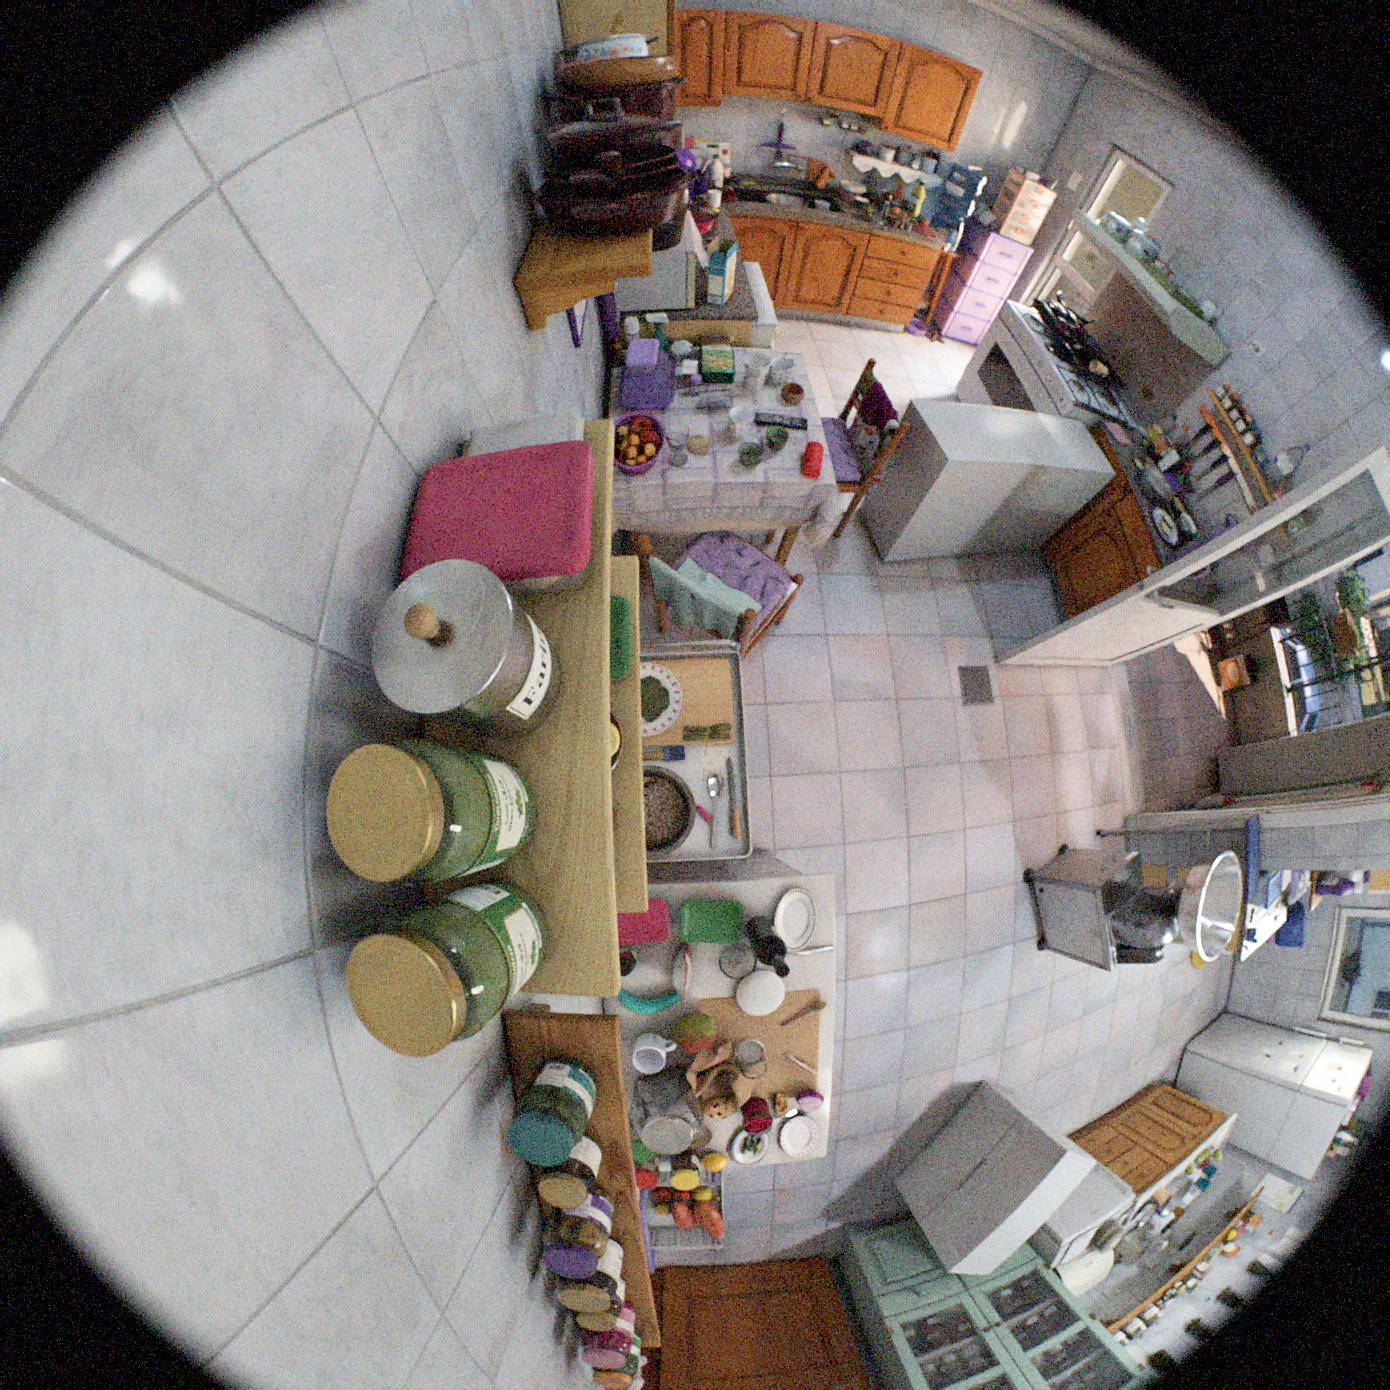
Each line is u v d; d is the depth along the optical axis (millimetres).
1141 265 704
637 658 735
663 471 1411
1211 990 1693
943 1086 1724
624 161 392
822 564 2166
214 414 130
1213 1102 1092
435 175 225
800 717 2040
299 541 225
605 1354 259
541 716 379
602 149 361
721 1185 1112
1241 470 892
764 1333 959
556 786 383
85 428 54
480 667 265
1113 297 1188
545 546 348
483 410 497
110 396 61
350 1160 177
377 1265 136
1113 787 1978
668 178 457
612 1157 456
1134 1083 1618
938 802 1975
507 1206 356
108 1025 62
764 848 1946
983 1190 1147
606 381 1543
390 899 319
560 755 388
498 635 268
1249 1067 931
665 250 1106
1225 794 1716
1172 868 1418
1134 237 626
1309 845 694
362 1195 169
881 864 1931
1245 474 876
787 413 1462
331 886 251
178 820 135
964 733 2029
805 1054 1086
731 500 1517
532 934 321
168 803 130
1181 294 624
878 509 2038
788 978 1130
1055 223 1236
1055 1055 1718
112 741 99
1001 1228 903
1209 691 2083
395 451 323
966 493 1625
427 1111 289
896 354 2473
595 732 391
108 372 53
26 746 52
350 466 266
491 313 464
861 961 1857
